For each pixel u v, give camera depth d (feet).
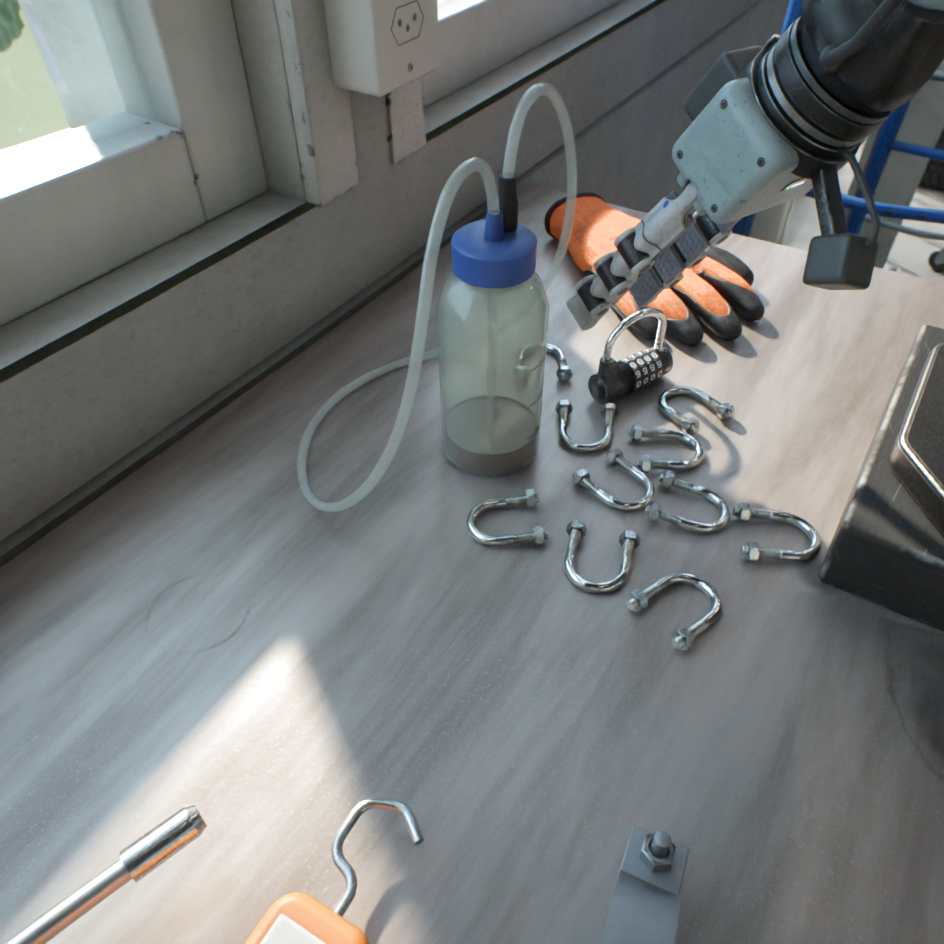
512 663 1.445
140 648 1.471
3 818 1.250
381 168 2.256
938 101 6.810
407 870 1.187
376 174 2.246
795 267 2.509
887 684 1.420
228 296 1.928
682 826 1.235
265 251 1.980
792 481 1.800
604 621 1.514
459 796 1.267
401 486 1.786
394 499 1.755
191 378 1.922
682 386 2.026
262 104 1.978
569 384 2.069
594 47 3.131
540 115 2.953
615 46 3.292
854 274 1.265
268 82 1.926
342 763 1.307
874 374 2.096
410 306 2.349
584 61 3.101
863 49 1.123
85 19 2.135
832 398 2.022
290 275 2.089
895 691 1.410
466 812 1.249
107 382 1.719
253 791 1.274
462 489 1.779
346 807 1.255
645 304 1.833
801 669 1.441
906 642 1.485
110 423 1.766
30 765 1.310
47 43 2.271
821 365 2.126
